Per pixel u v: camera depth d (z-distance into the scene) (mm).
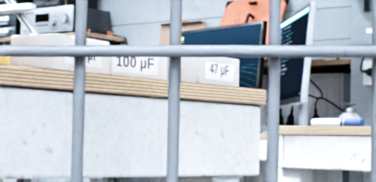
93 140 962
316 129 2101
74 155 360
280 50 341
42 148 912
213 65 1140
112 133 982
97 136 966
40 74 907
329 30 4149
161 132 1036
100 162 968
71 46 359
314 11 3399
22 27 4915
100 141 969
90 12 4806
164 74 1098
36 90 909
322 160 2092
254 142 1159
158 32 4745
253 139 1157
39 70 906
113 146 982
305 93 3380
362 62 3455
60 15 4731
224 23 4418
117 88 983
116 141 986
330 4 4153
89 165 957
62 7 4757
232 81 1172
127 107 999
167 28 4668
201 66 1121
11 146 885
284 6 4254
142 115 1015
